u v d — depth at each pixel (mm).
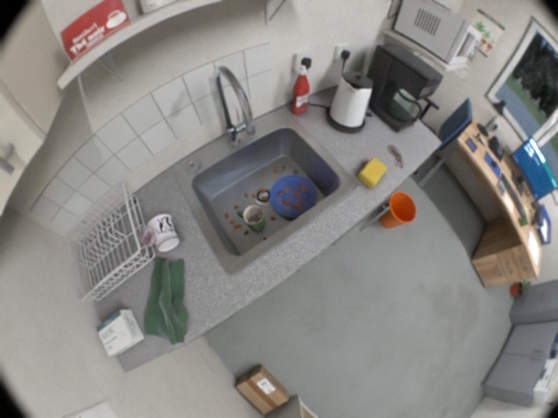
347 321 1289
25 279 189
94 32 129
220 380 931
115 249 558
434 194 1708
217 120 677
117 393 294
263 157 849
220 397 780
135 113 425
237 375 1115
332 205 635
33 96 73
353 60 793
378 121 805
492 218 1500
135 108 413
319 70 750
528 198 908
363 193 658
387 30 648
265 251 576
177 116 541
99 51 144
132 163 545
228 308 514
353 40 668
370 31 650
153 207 625
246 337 1237
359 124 738
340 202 644
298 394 1064
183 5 178
